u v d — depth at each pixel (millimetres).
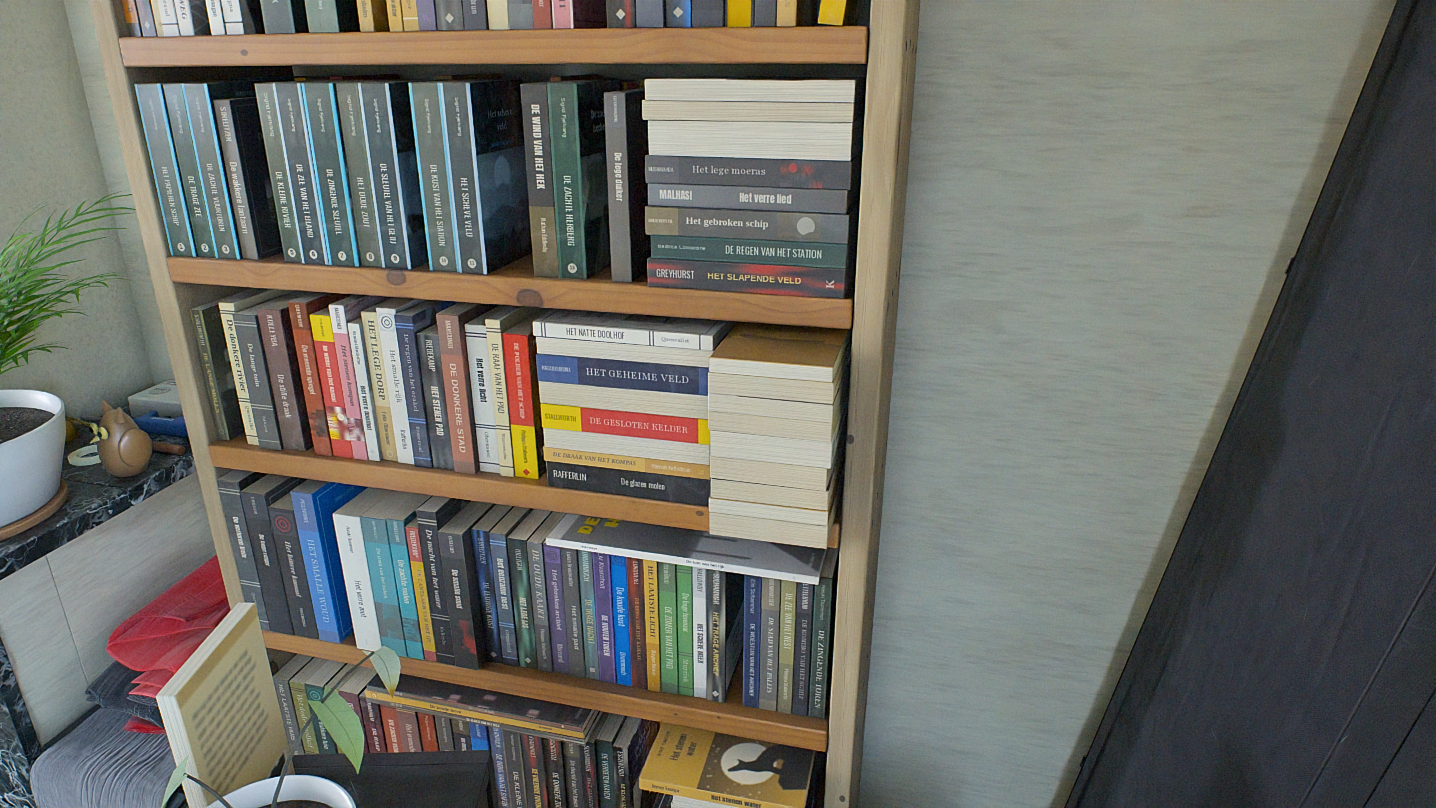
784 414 760
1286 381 807
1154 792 879
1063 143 923
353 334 919
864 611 884
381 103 817
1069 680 1146
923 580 1148
